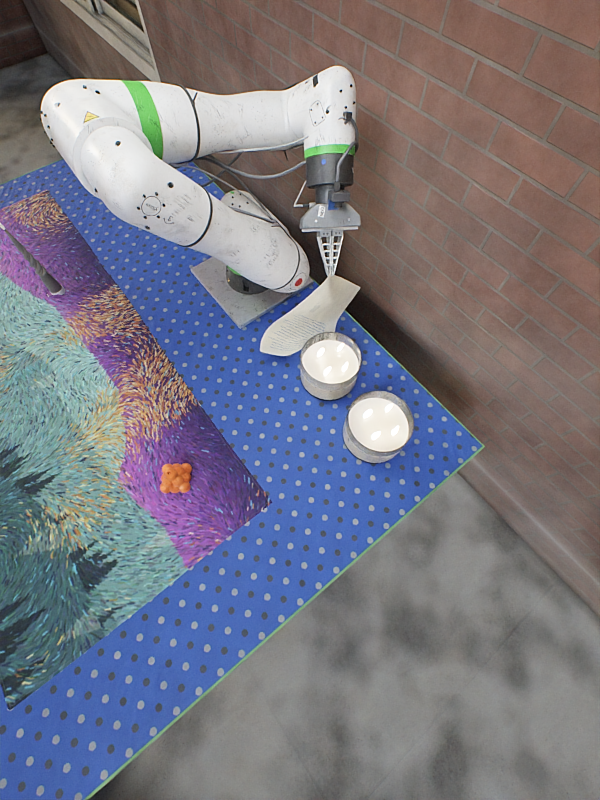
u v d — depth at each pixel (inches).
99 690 28.03
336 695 53.53
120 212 20.68
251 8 43.41
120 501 33.88
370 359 40.13
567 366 36.99
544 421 43.53
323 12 36.29
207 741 51.44
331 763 50.40
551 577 59.85
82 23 88.51
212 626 29.74
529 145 28.71
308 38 39.43
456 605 58.24
